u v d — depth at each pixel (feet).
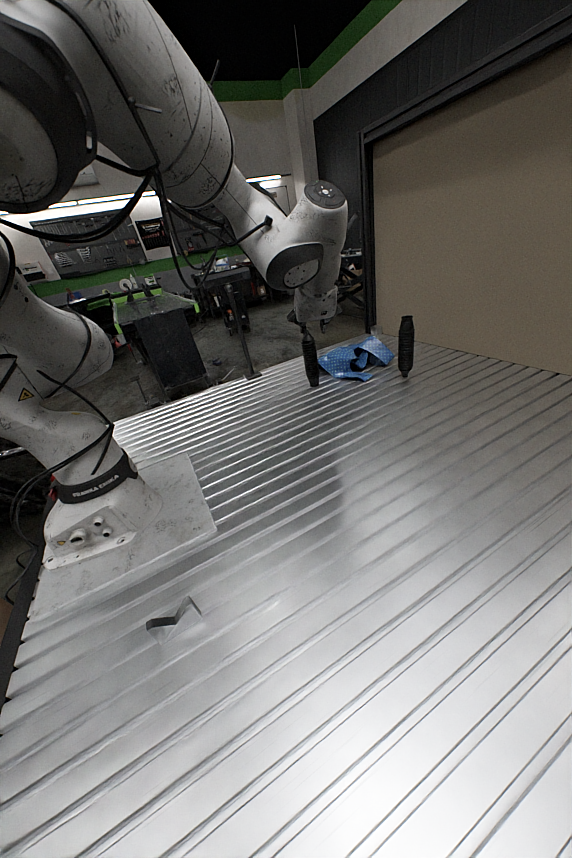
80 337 1.436
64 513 1.719
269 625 1.333
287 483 2.088
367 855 0.828
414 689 1.069
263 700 1.117
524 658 1.088
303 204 1.543
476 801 0.847
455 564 1.415
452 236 3.014
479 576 1.351
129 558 1.746
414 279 3.608
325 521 1.757
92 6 0.671
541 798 0.832
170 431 3.041
